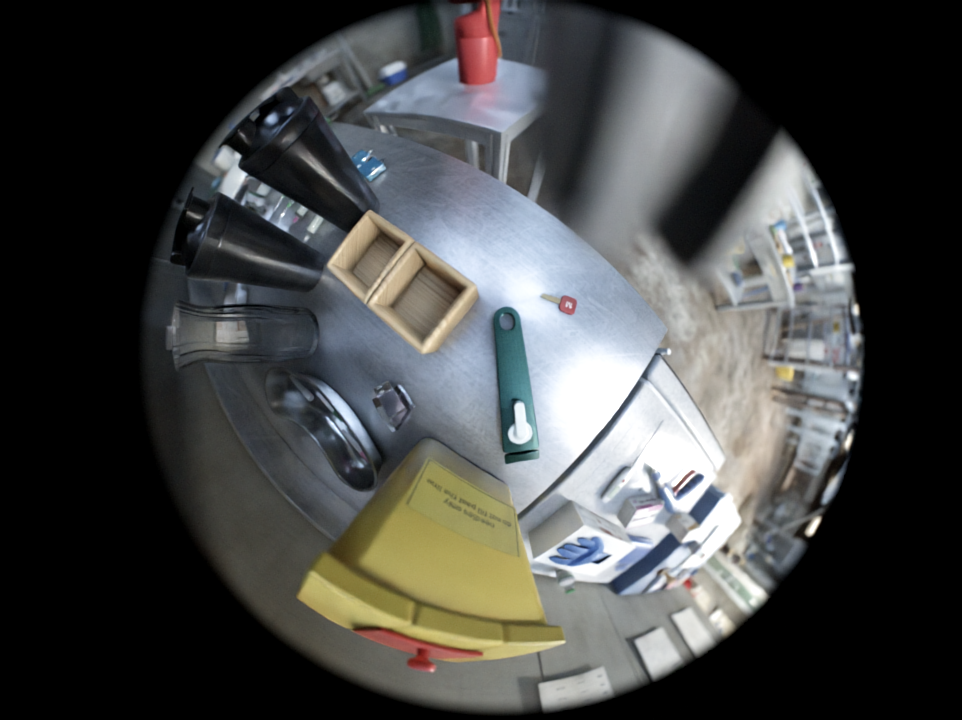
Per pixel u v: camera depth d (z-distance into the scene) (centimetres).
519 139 105.2
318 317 23.2
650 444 32.6
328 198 13.7
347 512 23.6
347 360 23.9
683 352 122.1
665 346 120.7
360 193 17.1
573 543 25.7
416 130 99.6
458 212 23.4
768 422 144.5
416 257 20.1
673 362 122.0
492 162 34.5
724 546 127.9
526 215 23.8
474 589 8.0
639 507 29.5
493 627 5.3
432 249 23.6
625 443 32.1
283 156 5.7
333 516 20.8
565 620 21.0
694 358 123.2
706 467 34.9
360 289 18.9
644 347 25.8
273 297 22.2
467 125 24.7
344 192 14.7
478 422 25.3
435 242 23.5
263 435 20.3
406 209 22.9
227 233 5.9
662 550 35.5
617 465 32.4
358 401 24.3
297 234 21.7
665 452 33.0
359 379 24.1
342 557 5.5
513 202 23.6
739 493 151.8
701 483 32.1
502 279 24.3
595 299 25.0
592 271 24.8
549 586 31.8
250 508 10.1
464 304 20.2
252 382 22.7
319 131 6.7
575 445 26.2
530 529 32.5
